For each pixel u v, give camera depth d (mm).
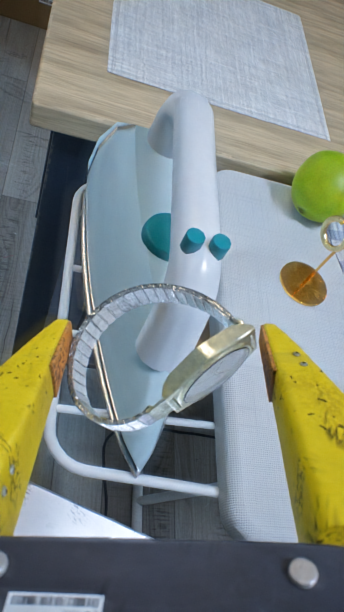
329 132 633
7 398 153
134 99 536
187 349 320
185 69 594
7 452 133
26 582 98
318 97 665
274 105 620
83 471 348
